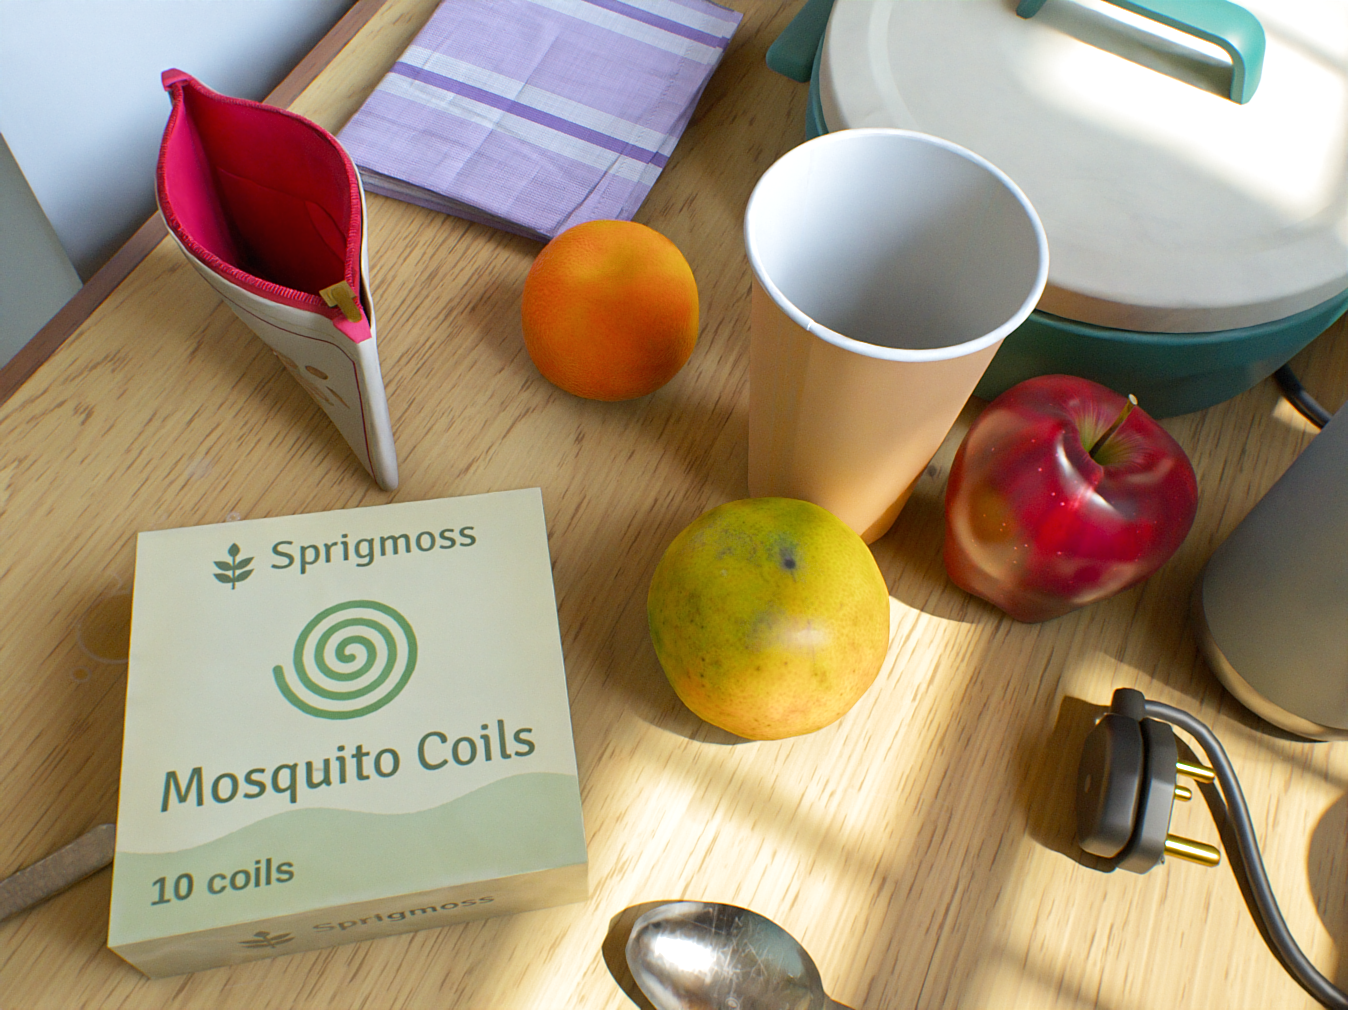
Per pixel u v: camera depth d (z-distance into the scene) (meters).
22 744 0.420
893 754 0.436
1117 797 0.399
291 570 0.410
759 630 0.386
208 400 0.493
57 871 0.397
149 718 0.382
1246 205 0.454
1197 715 0.452
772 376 0.398
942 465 0.500
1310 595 0.393
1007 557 0.413
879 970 0.399
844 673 0.395
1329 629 0.394
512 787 0.378
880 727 0.441
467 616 0.406
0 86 0.573
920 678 0.452
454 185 0.537
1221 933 0.413
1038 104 0.467
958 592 0.471
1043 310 0.451
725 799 0.424
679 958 0.393
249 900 0.357
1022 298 0.380
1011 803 0.430
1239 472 0.508
